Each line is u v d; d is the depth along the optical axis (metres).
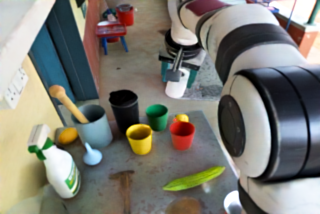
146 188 0.703
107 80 2.525
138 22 3.877
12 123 0.604
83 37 1.984
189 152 0.805
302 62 0.139
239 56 0.156
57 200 0.679
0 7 0.226
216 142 0.838
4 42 0.162
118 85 2.446
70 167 0.651
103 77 2.574
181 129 0.821
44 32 1.705
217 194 0.682
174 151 0.810
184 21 0.298
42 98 0.837
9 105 0.554
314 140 0.106
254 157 0.117
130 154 0.804
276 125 0.105
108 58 2.917
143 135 0.819
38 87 0.818
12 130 0.598
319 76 0.117
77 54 1.914
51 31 1.751
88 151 0.736
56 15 1.679
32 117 0.728
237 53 0.156
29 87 0.744
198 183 0.689
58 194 0.694
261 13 0.175
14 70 0.164
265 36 0.154
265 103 0.112
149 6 4.546
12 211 0.538
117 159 0.789
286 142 0.105
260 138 0.110
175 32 0.395
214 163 0.768
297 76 0.118
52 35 1.773
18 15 0.206
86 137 0.779
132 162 0.778
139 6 4.560
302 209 0.120
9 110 0.601
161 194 0.686
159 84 2.444
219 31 0.180
